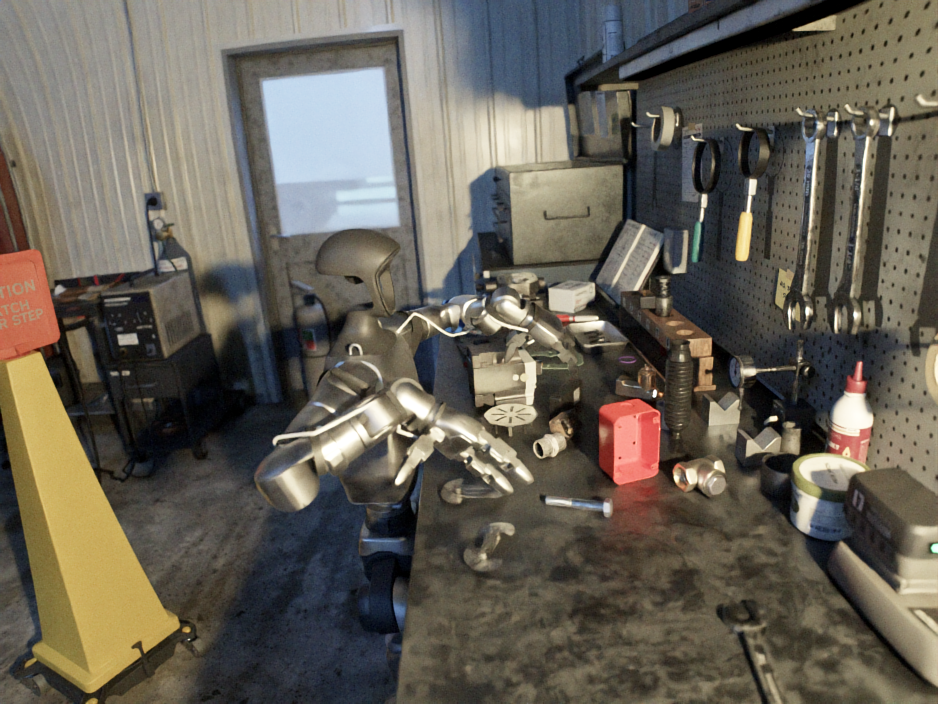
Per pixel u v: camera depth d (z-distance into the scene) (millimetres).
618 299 1908
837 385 998
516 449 1110
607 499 894
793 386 1071
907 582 607
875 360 883
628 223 2100
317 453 748
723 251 1446
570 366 1166
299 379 3946
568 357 1155
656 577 759
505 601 740
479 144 3347
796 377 1062
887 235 829
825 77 939
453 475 1037
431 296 3598
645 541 831
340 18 3121
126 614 1646
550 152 3368
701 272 1597
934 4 730
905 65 763
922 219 752
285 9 3114
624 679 611
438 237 3509
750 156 1259
